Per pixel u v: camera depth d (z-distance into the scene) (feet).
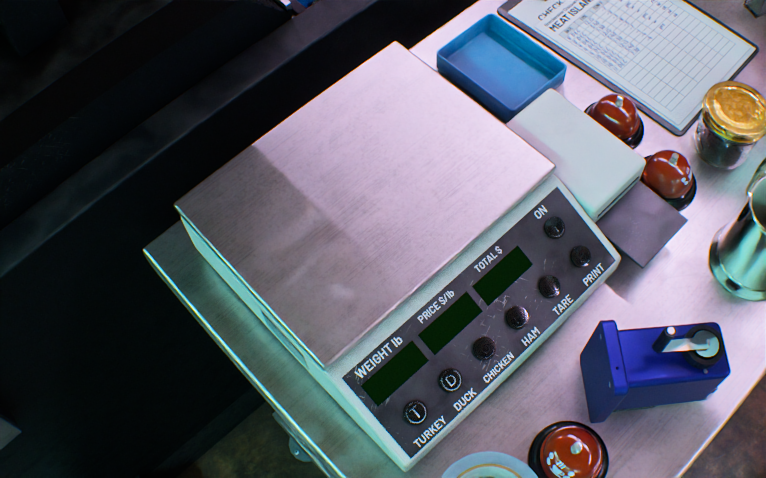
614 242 2.855
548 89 3.078
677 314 2.848
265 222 2.691
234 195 2.749
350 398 2.475
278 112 3.538
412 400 2.523
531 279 2.712
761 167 2.835
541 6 3.614
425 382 2.546
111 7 2.903
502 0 3.658
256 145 2.852
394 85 2.971
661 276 2.927
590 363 2.636
